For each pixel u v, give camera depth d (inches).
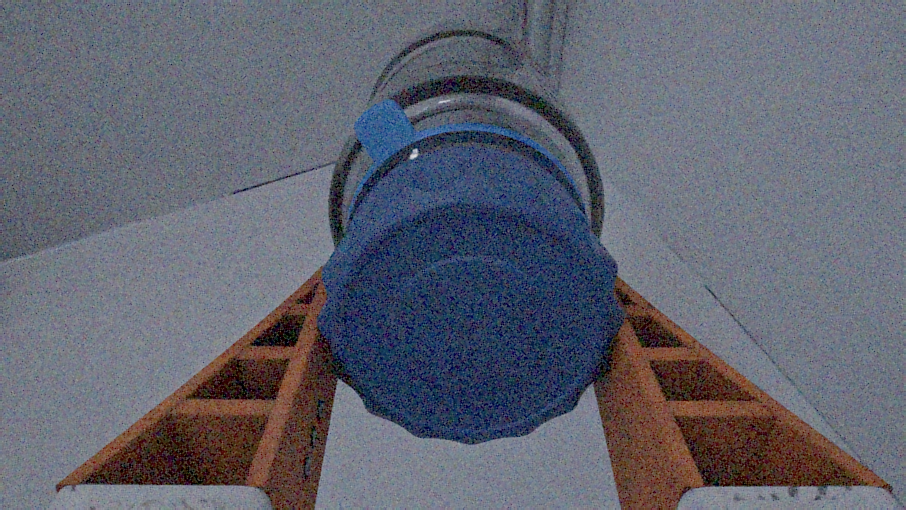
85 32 17.24
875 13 12.45
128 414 17.36
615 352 5.06
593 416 17.19
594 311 4.89
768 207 16.50
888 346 14.59
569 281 4.80
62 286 20.04
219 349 18.58
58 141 18.83
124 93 18.71
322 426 5.16
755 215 16.99
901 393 14.67
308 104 21.39
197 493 3.55
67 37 17.13
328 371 5.41
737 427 4.21
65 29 16.99
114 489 3.57
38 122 18.25
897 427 15.07
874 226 13.95
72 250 20.94
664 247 20.74
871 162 13.54
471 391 5.14
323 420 5.20
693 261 19.93
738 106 16.32
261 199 22.25
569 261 4.74
